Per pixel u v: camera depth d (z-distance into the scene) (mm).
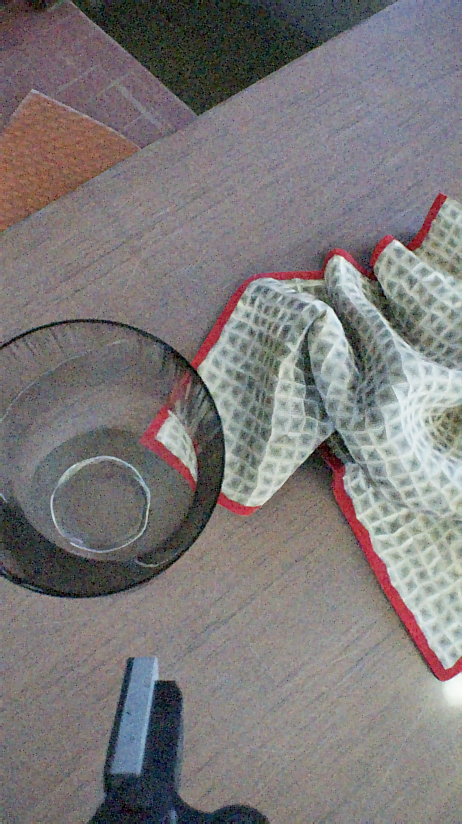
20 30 718
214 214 365
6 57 709
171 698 151
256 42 1289
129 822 114
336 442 339
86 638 309
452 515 298
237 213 367
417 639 323
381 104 395
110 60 723
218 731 306
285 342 313
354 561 331
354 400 303
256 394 330
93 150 688
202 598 319
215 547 325
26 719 298
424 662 324
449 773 313
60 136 686
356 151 385
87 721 301
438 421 322
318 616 323
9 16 721
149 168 367
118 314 346
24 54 712
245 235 365
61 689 302
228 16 1295
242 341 344
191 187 367
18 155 676
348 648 321
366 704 316
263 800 302
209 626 316
